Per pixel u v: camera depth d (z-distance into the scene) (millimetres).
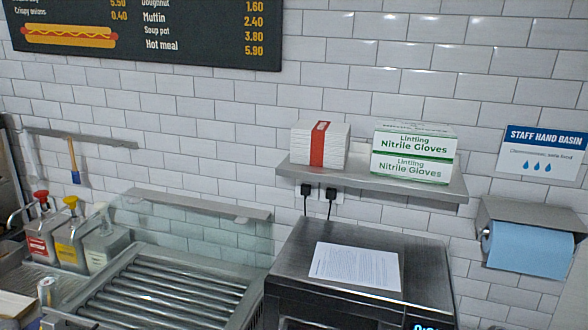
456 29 1017
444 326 859
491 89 1043
